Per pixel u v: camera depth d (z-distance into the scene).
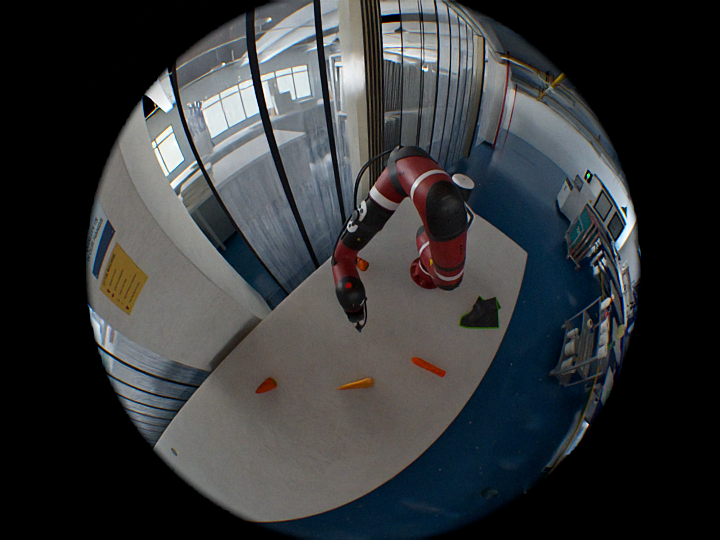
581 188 1.617
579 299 1.482
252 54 0.261
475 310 0.867
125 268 0.199
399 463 0.507
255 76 0.387
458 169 3.140
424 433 0.595
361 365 0.808
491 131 3.837
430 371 0.750
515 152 4.481
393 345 0.853
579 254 1.612
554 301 1.587
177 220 0.512
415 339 0.860
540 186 3.216
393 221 1.266
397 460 0.519
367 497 0.680
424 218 0.368
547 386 1.016
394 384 0.752
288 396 0.718
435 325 0.890
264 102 0.539
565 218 2.556
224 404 0.638
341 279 0.601
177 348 0.528
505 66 1.421
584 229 1.341
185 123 0.299
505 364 1.340
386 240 1.181
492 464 0.669
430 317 0.913
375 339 0.874
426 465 0.890
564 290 1.636
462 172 3.082
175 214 0.508
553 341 1.307
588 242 1.324
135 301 0.264
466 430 1.046
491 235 1.185
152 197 0.286
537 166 4.150
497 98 2.711
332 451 0.560
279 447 0.545
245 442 0.521
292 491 0.354
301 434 0.607
